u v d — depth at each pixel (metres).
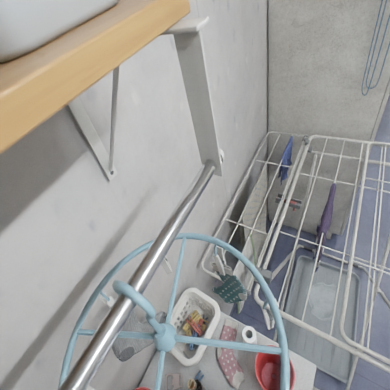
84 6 0.203
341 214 1.665
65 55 0.146
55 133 0.405
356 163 1.380
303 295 1.659
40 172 0.396
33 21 0.170
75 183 0.454
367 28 0.993
